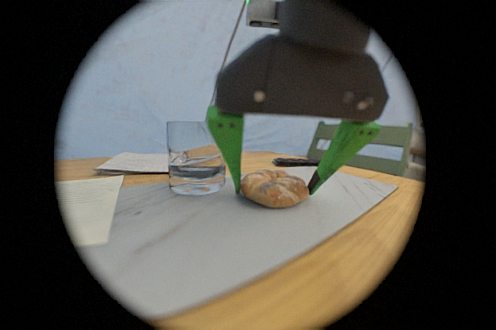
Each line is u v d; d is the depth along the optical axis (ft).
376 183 0.928
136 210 0.521
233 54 2.210
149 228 0.430
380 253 0.351
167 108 2.570
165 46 1.739
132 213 0.499
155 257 0.327
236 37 2.014
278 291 0.273
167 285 0.262
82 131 2.213
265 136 3.971
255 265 0.325
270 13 0.525
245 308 0.239
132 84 1.954
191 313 0.224
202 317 0.219
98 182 0.777
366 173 1.239
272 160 1.687
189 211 0.542
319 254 0.369
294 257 0.353
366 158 1.913
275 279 0.300
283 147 4.580
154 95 2.249
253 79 0.332
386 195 0.725
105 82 1.761
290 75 0.323
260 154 2.118
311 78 0.327
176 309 0.219
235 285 0.275
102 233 0.377
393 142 1.710
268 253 0.361
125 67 1.728
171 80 2.165
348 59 0.296
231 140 0.460
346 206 0.612
